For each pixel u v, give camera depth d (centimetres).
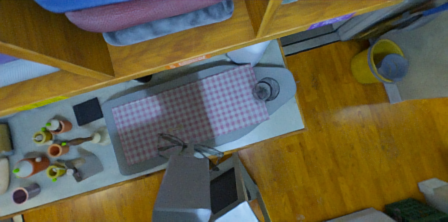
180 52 23.2
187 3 17.0
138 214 154.0
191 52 23.2
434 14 99.6
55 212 154.3
